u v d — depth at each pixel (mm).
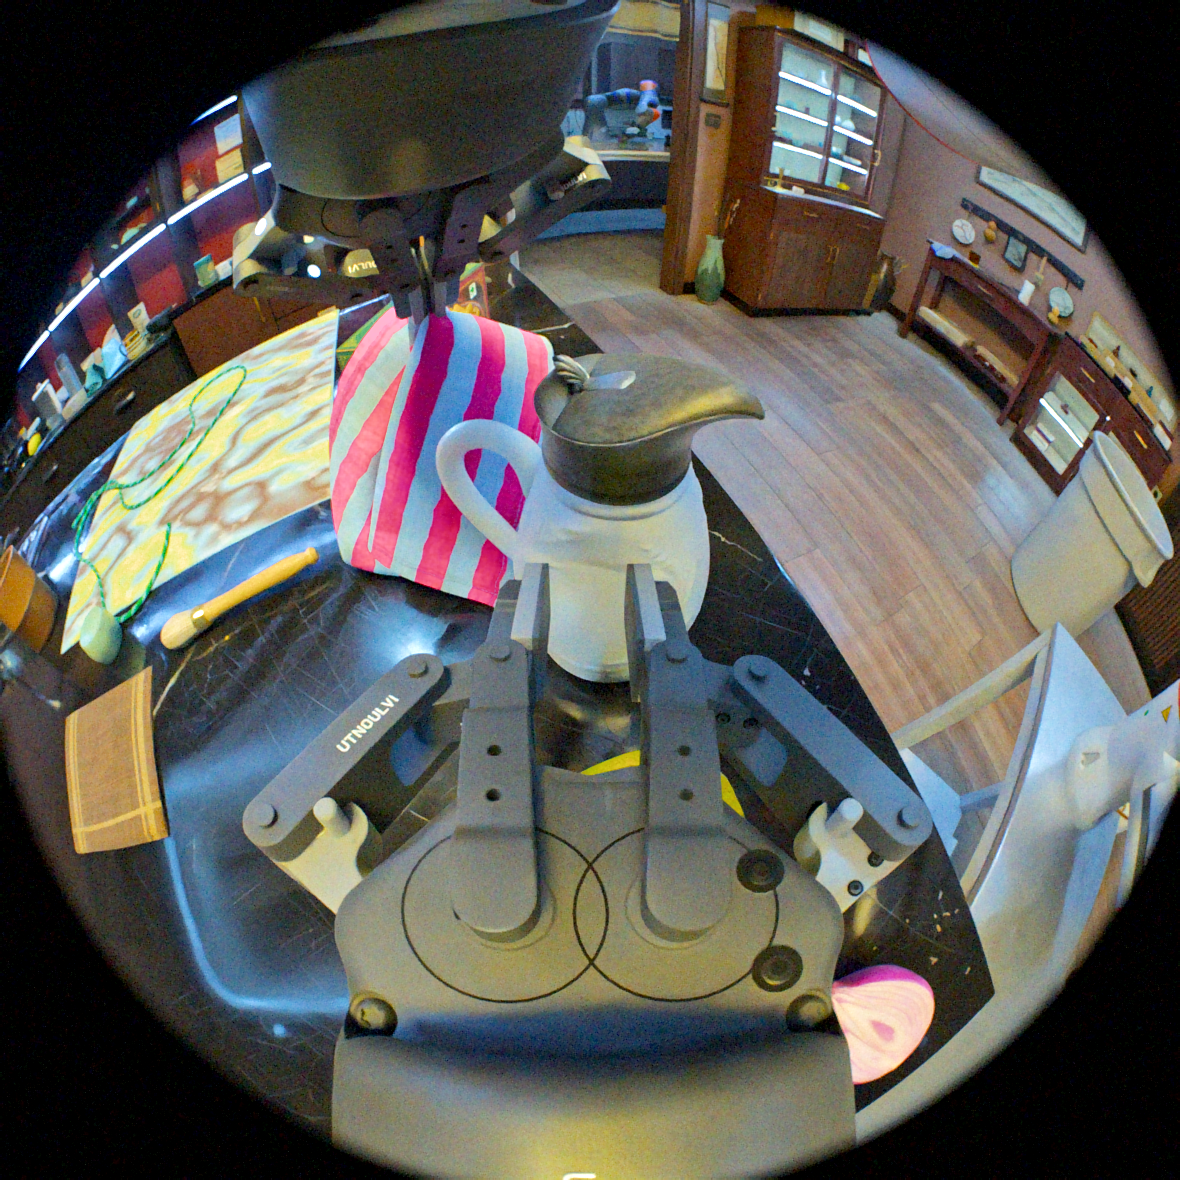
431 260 137
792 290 2020
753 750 105
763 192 1541
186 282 905
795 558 1331
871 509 1447
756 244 1804
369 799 82
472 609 273
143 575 285
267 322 1119
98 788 175
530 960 51
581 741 233
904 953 157
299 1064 109
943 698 1080
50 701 203
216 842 184
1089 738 306
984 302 1736
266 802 65
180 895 156
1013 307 1388
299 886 180
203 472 351
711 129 1400
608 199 3412
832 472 1535
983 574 1314
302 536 303
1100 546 805
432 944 51
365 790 80
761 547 298
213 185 676
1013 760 381
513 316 471
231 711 231
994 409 1986
